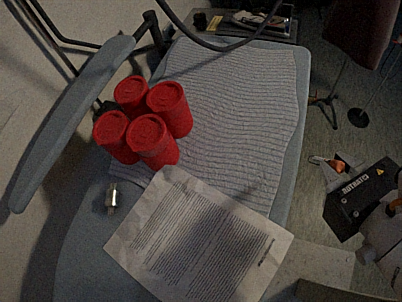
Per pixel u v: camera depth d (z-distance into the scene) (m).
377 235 0.161
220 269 0.325
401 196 0.131
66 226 0.650
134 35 0.557
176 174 0.417
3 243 0.433
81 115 0.428
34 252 0.534
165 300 0.316
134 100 0.396
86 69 0.485
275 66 0.501
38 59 0.440
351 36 0.768
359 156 1.208
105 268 0.360
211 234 0.355
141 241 0.372
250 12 0.624
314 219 1.113
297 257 1.032
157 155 0.361
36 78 0.450
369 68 0.754
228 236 0.348
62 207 0.621
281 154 0.394
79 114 0.424
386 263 0.146
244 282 0.307
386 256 0.147
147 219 0.390
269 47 0.539
